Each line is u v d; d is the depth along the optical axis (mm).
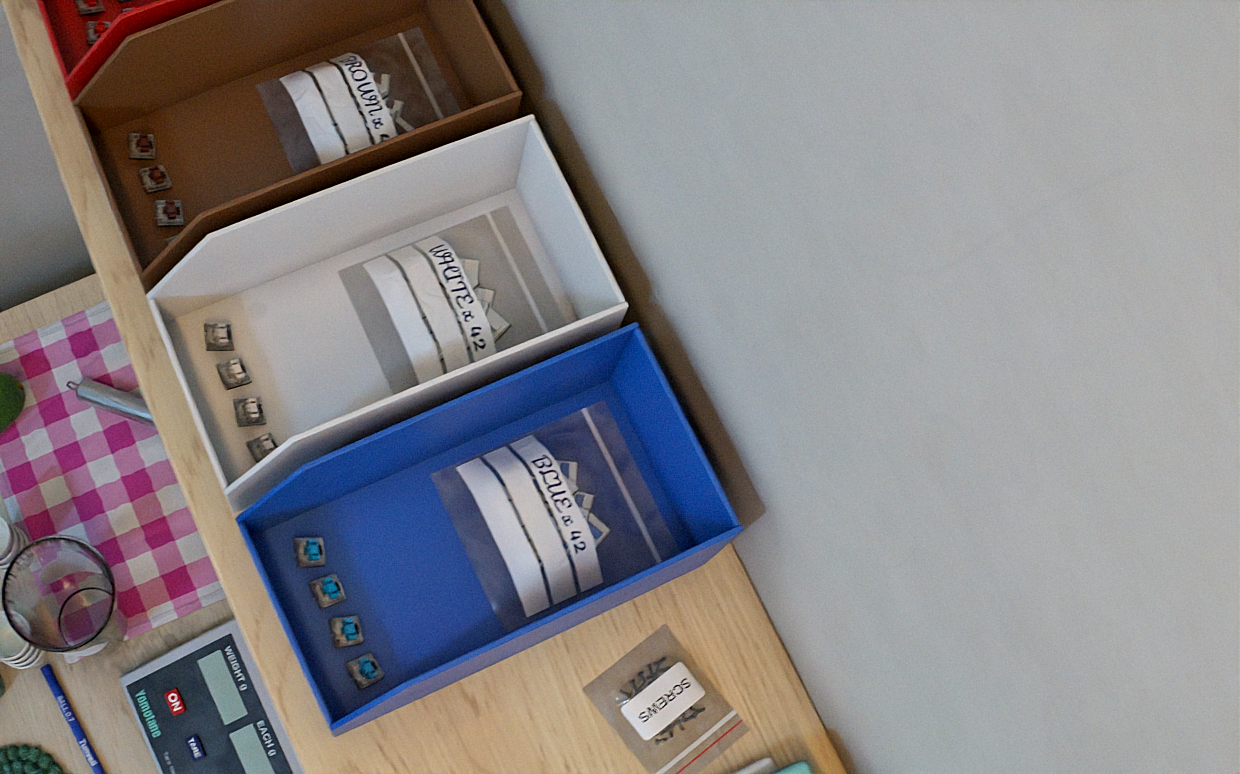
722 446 731
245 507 734
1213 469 373
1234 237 332
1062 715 506
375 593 733
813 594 694
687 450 710
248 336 762
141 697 1141
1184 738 434
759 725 748
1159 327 373
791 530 688
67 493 1213
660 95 626
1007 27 382
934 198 454
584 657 744
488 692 731
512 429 770
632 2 612
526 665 738
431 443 731
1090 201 380
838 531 635
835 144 500
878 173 481
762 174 564
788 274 579
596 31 664
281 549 732
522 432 771
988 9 387
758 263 602
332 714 711
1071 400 426
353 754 711
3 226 1278
